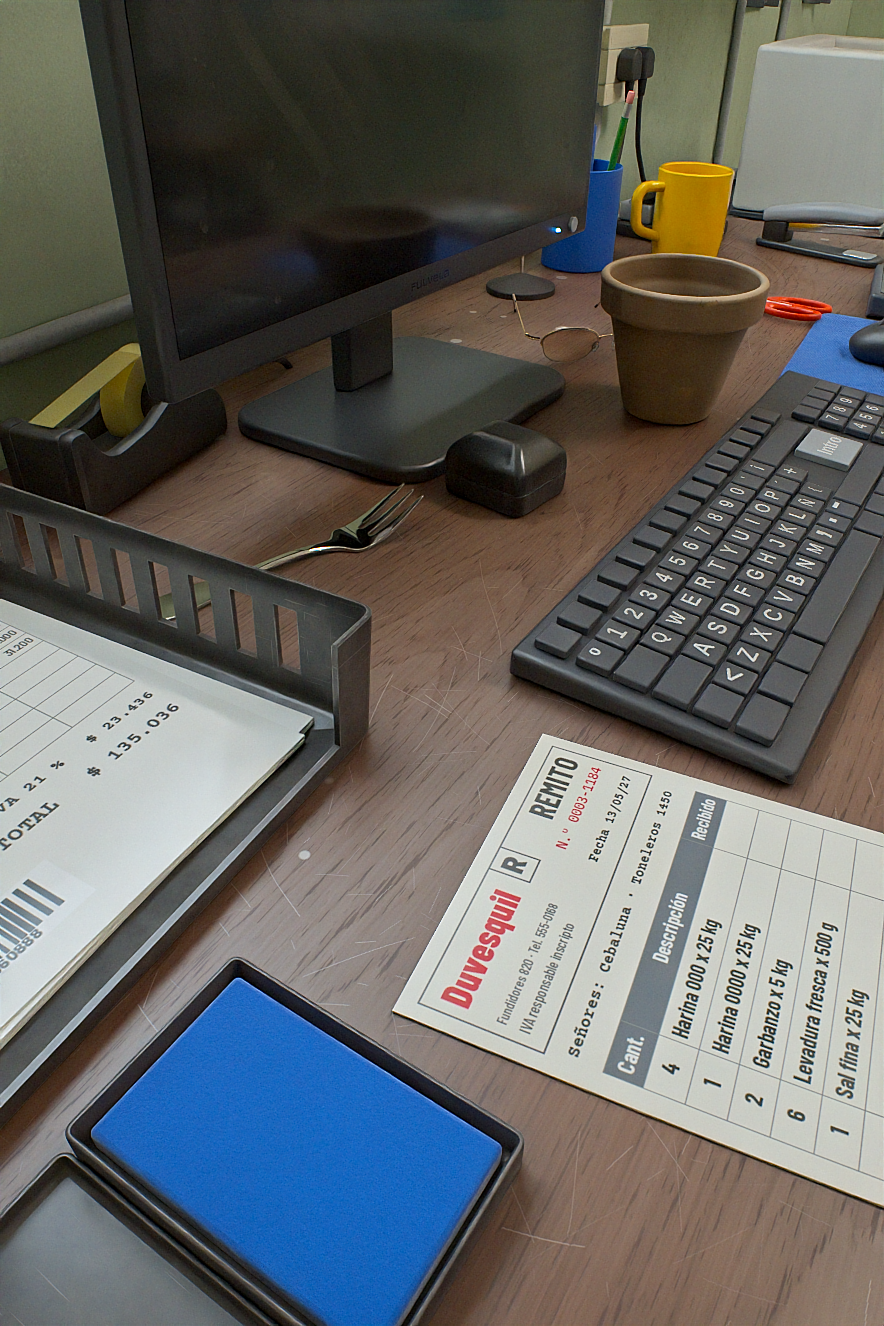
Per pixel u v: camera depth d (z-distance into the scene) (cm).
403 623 47.5
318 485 59.4
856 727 41.5
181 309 46.0
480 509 57.0
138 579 43.5
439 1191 24.5
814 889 34.2
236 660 43.0
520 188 67.6
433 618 47.9
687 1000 30.5
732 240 111.4
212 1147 25.4
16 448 53.6
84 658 43.6
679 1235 24.9
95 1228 24.6
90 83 58.5
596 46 69.2
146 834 35.0
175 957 31.8
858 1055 29.0
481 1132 25.9
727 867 35.0
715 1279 24.0
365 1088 26.8
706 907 33.5
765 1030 29.7
